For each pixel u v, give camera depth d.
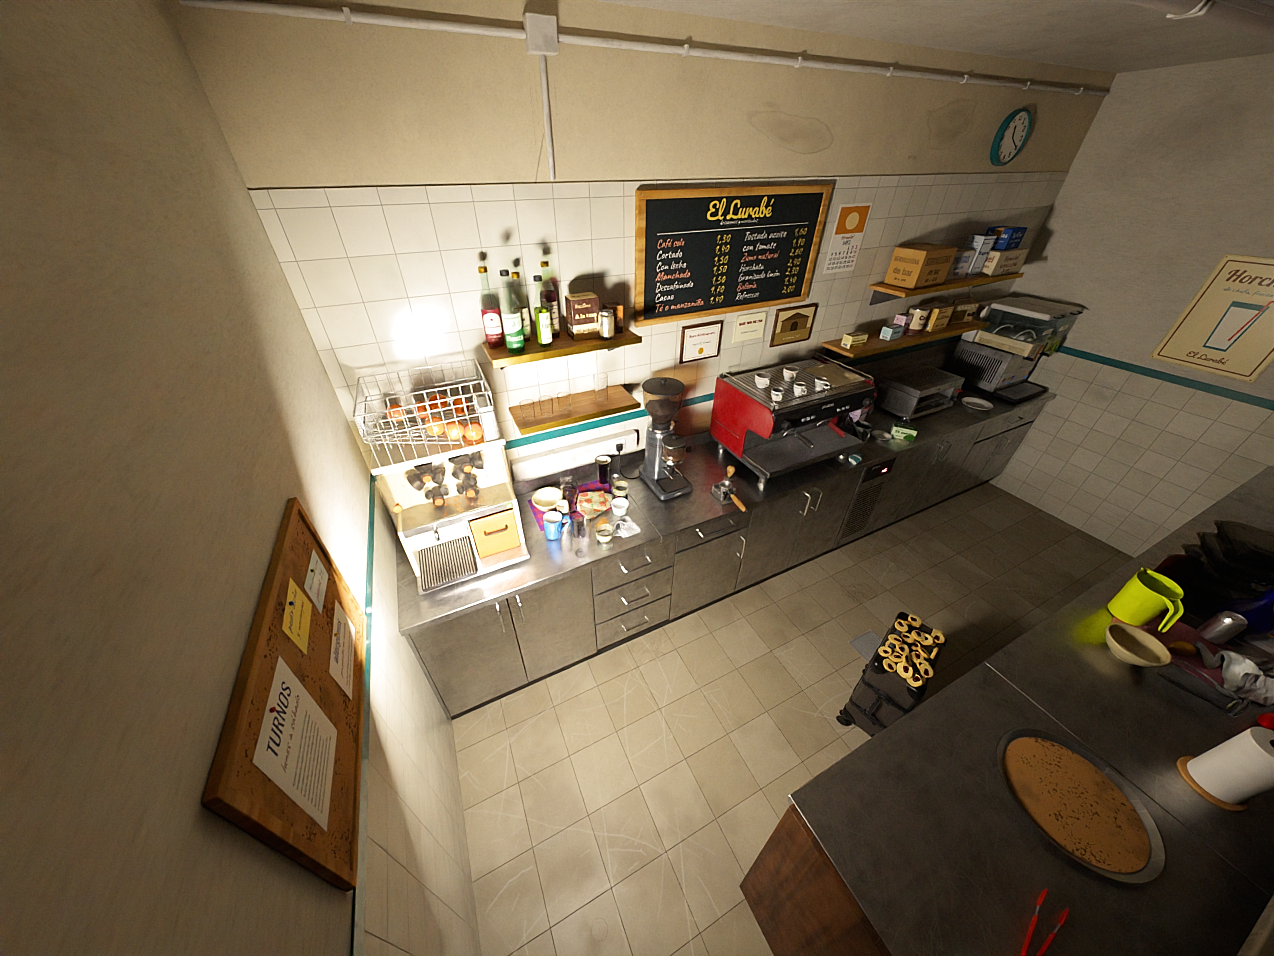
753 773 1.972
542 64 1.389
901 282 2.501
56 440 0.446
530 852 1.750
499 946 1.540
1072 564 2.984
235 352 0.903
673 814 1.849
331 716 0.861
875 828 1.115
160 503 0.569
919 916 0.984
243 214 1.174
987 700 1.378
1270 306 2.298
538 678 2.311
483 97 1.386
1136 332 2.759
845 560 3.029
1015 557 3.040
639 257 1.849
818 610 2.691
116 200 0.649
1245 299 2.362
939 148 2.293
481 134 1.433
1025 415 3.209
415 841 1.170
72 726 0.386
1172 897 1.006
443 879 1.325
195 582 0.595
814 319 2.543
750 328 2.355
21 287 0.453
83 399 0.493
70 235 0.540
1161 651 1.452
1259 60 2.159
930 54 1.986
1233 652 1.410
